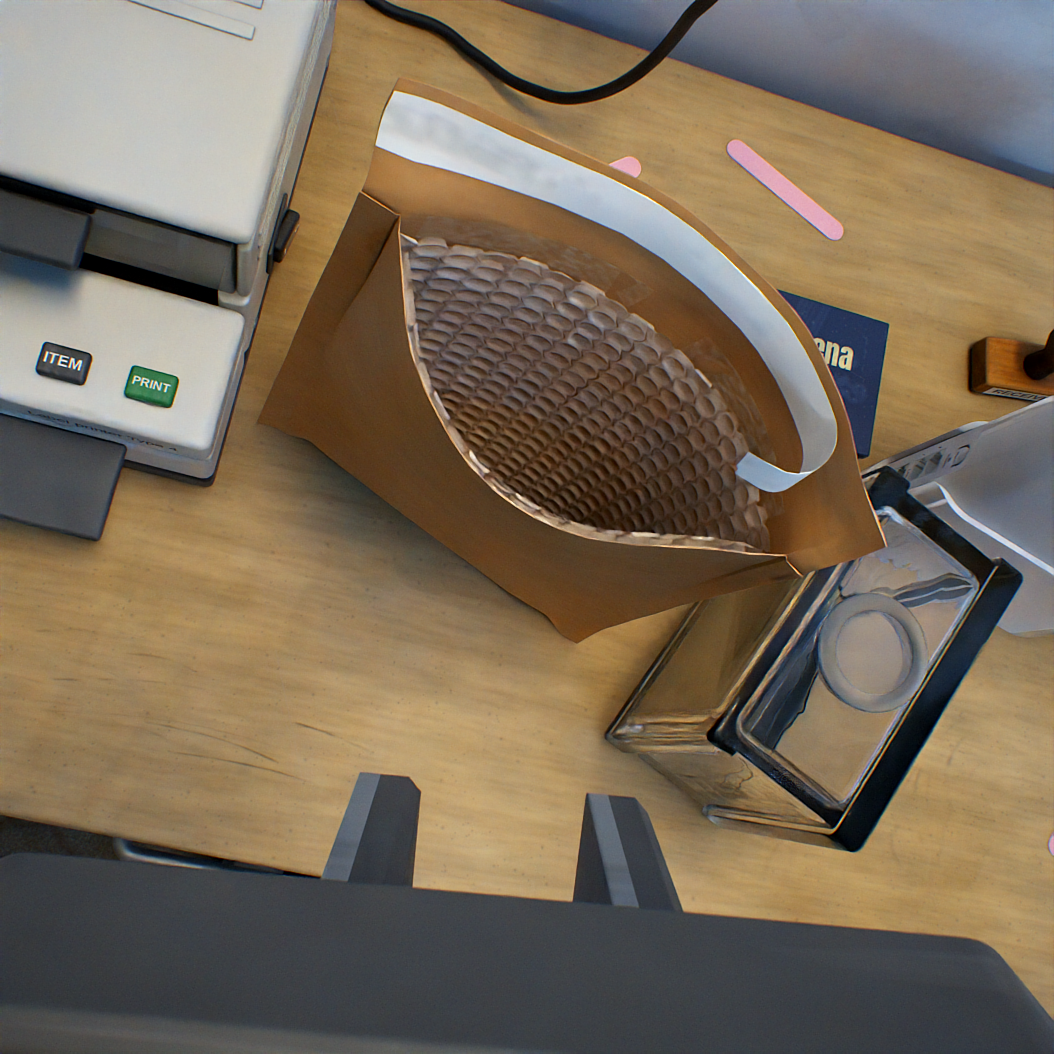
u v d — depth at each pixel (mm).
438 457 396
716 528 418
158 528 584
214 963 95
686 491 435
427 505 543
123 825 559
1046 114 695
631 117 680
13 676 558
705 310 362
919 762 654
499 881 593
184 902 103
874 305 695
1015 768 667
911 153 719
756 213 688
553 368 449
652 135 681
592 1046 90
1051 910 658
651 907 135
